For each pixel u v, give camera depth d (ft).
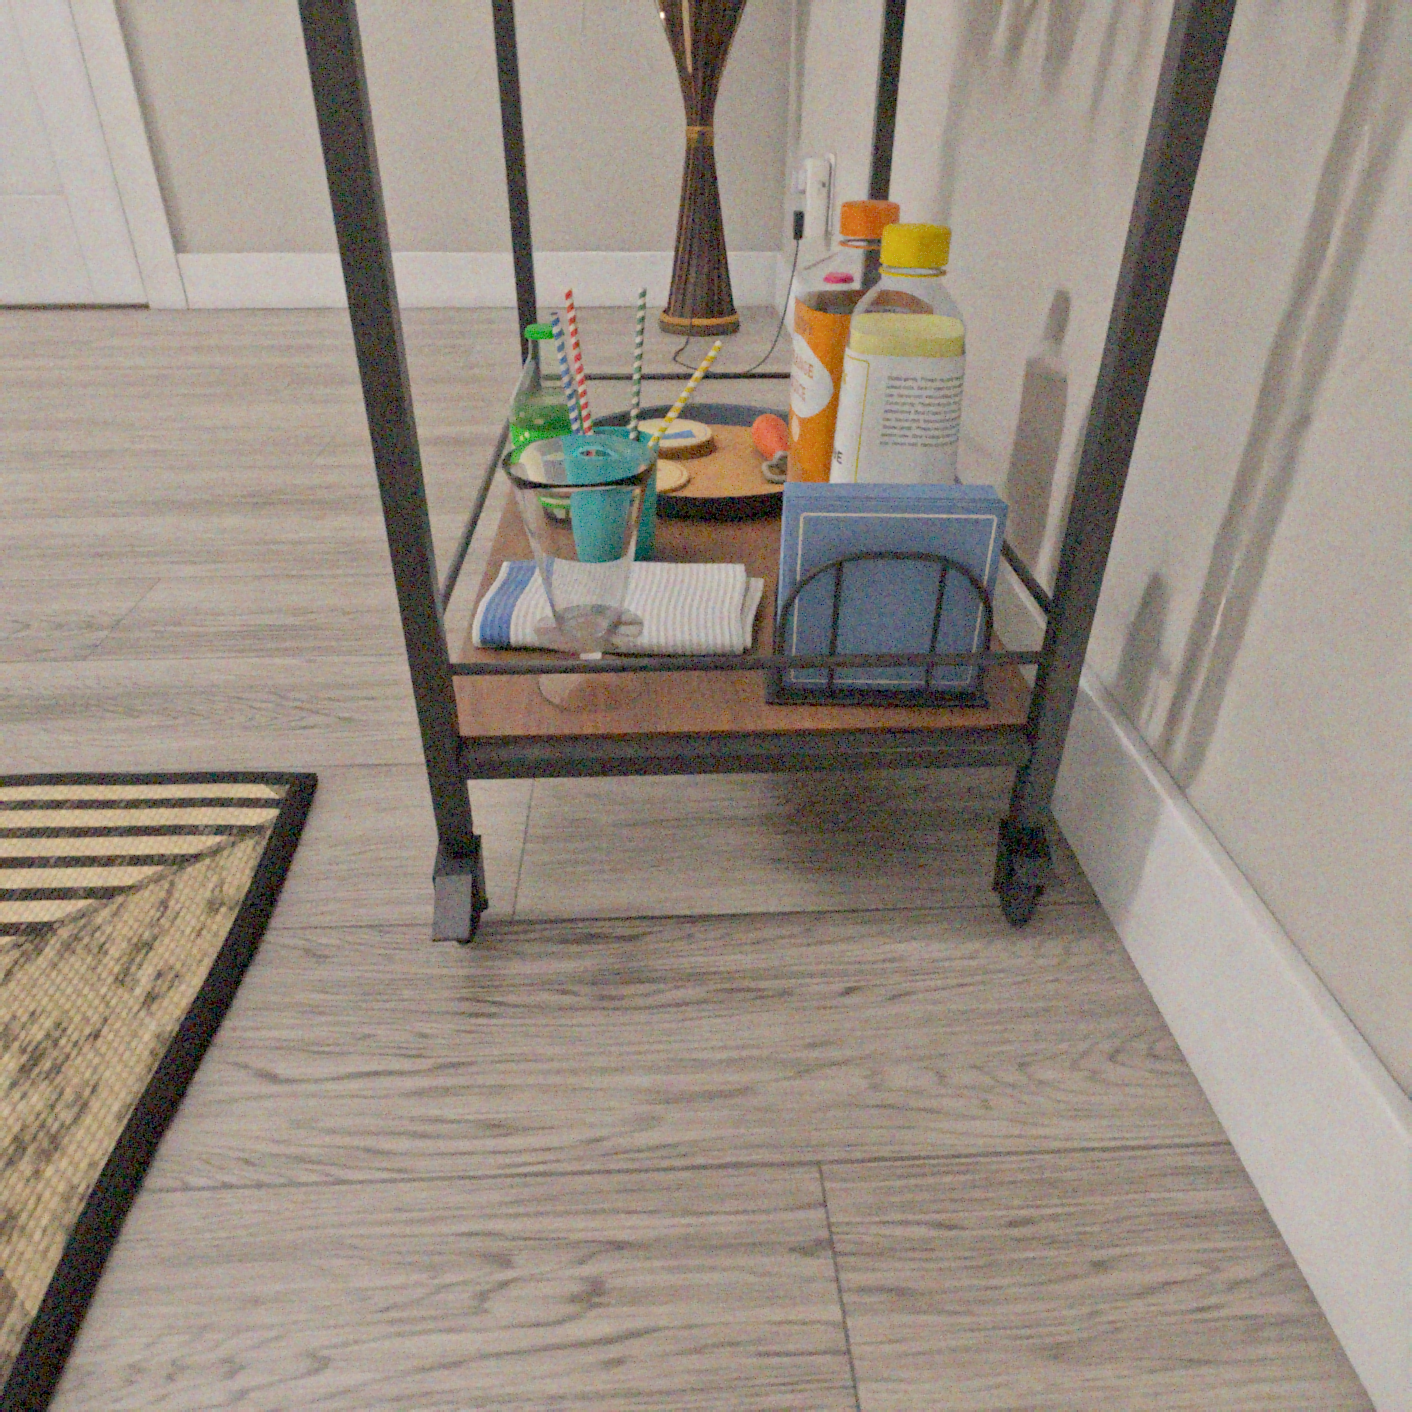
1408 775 1.379
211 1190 1.669
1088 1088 1.848
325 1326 1.490
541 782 2.624
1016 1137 1.763
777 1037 1.941
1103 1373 1.443
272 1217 1.631
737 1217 1.637
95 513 4.160
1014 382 2.841
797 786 2.617
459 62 6.896
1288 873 1.649
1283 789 1.658
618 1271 1.562
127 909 2.179
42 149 7.064
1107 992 2.041
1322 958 1.568
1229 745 1.812
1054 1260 1.581
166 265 7.412
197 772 2.600
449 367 6.183
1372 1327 1.404
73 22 6.669
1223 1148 1.746
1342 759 1.513
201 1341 1.471
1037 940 2.161
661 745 1.991
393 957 2.108
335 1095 1.825
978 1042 1.934
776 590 2.132
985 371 3.084
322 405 5.485
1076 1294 1.537
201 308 7.589
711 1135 1.762
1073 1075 1.872
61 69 6.801
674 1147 1.742
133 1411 1.393
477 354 6.462
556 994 2.027
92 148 7.052
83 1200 1.621
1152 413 2.063
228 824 2.424
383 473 1.644
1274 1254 1.590
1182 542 1.958
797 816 2.513
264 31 6.745
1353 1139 1.437
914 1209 1.650
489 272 7.563
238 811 2.466
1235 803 1.797
